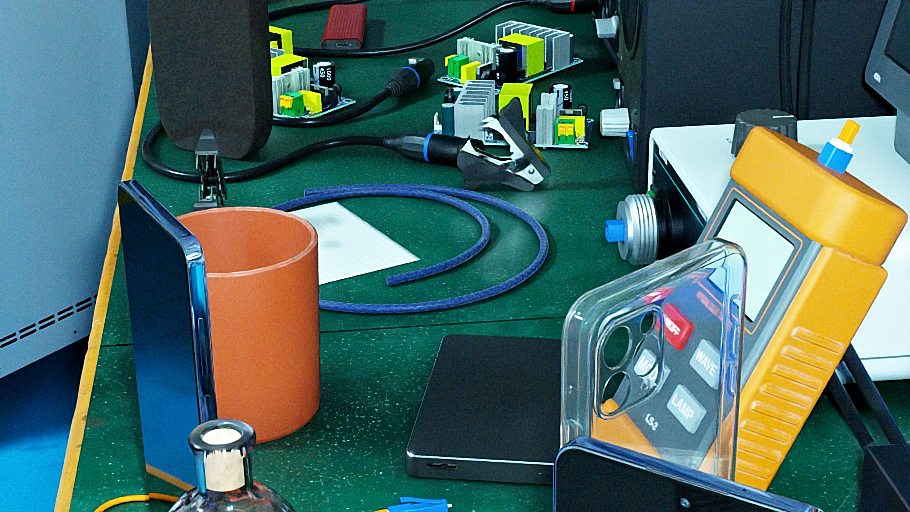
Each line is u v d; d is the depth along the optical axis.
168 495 0.623
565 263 0.914
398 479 0.705
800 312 0.597
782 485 0.695
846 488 0.692
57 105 2.162
